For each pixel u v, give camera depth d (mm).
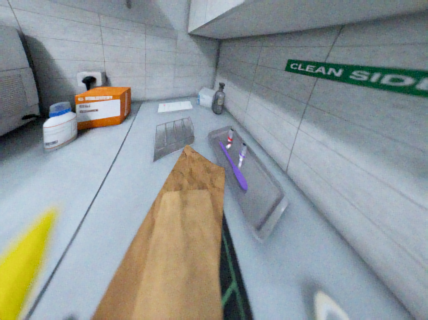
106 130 439
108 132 431
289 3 186
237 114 588
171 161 347
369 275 264
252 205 287
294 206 306
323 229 289
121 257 222
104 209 262
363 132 248
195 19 508
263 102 441
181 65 714
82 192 285
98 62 524
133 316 192
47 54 462
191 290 204
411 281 242
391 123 228
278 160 388
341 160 272
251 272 225
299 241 264
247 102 523
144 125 477
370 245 264
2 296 70
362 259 276
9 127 419
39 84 476
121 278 209
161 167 330
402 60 221
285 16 239
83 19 473
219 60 808
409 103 217
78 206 268
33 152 371
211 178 318
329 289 237
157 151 369
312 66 305
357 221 270
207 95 670
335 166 280
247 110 521
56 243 237
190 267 215
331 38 282
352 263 267
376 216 252
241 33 475
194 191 288
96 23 490
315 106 301
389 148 231
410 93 215
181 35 663
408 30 220
